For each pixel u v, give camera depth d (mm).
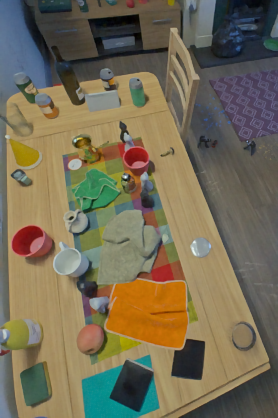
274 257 1731
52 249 919
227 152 2120
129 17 2422
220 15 2539
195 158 2056
